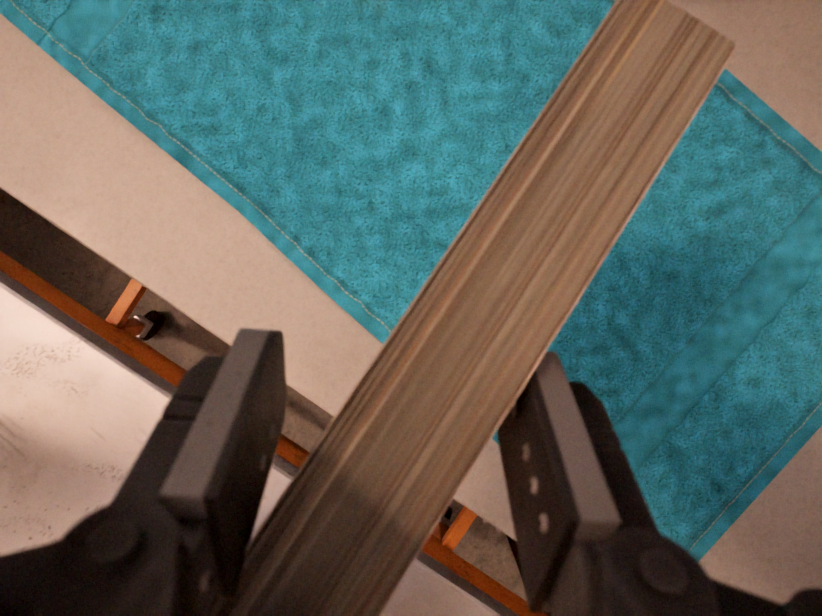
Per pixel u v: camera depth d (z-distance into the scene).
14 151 0.287
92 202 0.287
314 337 0.288
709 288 0.281
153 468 0.068
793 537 0.289
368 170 0.281
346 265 0.283
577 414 0.079
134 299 1.034
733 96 0.277
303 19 0.278
